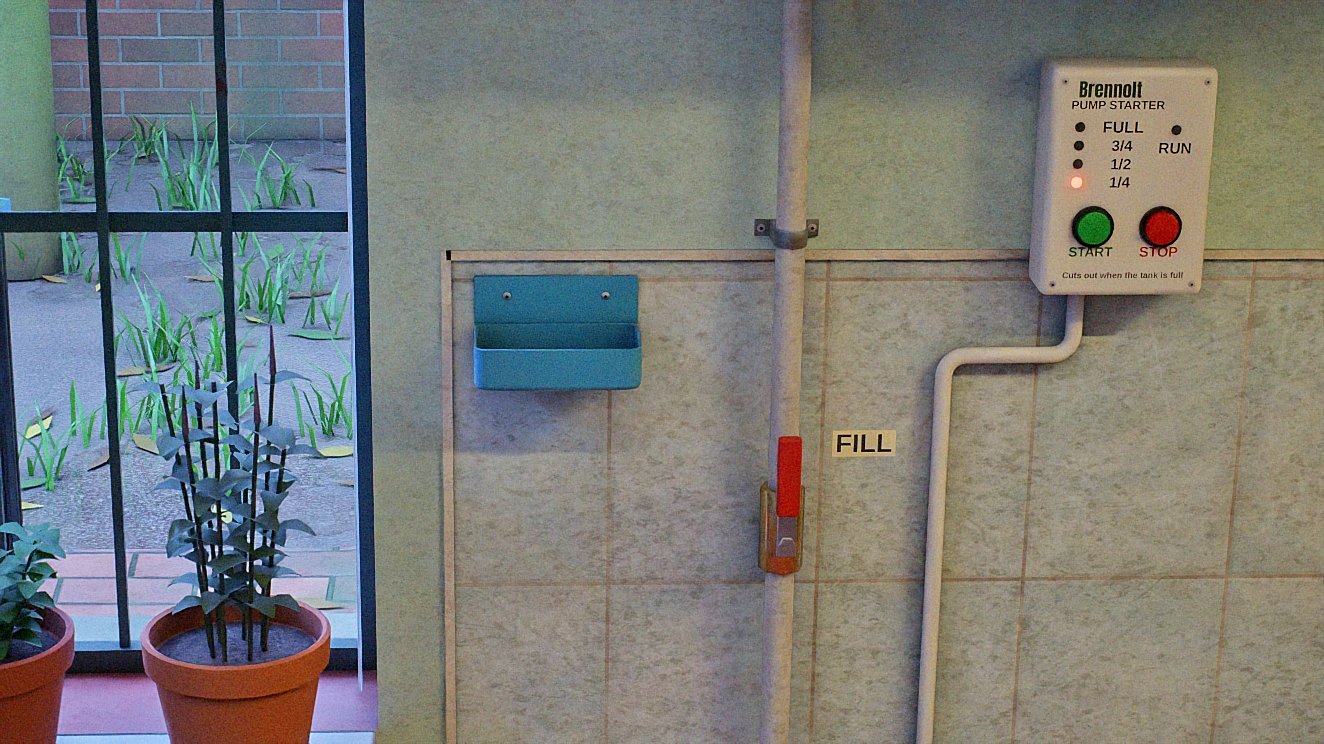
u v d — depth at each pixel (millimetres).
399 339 2330
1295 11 2291
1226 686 2493
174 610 2248
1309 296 2375
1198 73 2242
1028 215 2333
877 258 2332
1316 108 2320
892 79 2286
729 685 2458
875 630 2450
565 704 2453
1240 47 2298
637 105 2278
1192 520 2437
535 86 2267
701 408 2370
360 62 2389
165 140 7985
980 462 2404
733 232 2320
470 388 2349
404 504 2379
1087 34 2285
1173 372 2389
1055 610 2456
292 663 2228
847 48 2275
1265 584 2462
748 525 2408
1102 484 2419
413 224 2298
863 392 2375
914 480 2405
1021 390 2385
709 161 2298
